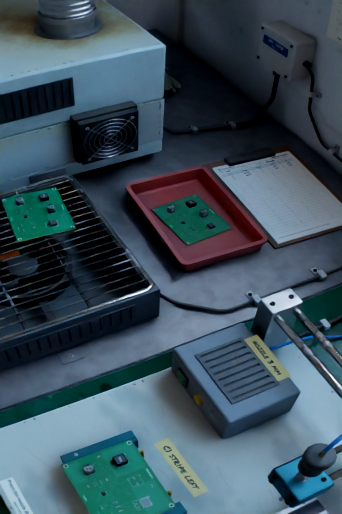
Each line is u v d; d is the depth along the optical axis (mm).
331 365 791
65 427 708
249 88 1265
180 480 668
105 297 887
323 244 987
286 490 536
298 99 1137
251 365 703
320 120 1109
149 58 915
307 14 994
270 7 1071
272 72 1168
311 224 1010
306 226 1007
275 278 937
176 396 742
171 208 1007
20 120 905
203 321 881
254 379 690
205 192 1054
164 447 695
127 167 1096
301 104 1137
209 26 1282
